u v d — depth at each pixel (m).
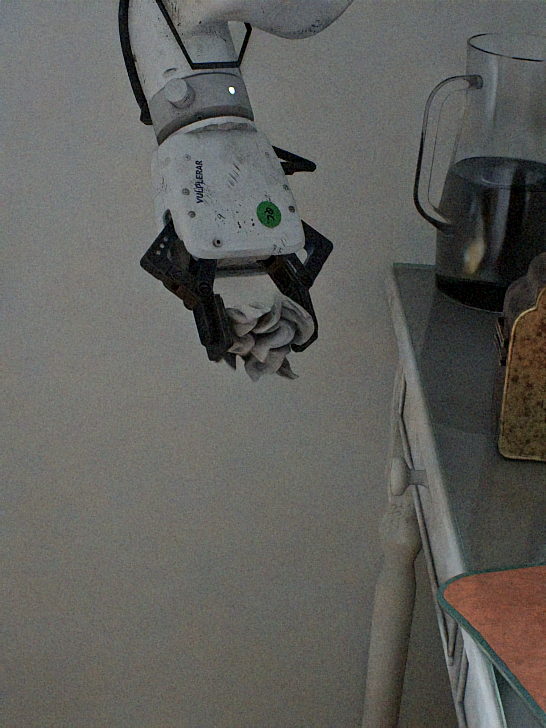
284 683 1.810
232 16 1.282
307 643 1.791
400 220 1.615
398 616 1.678
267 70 1.557
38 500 1.720
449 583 1.048
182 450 1.702
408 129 1.581
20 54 1.546
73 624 1.777
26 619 1.773
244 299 1.642
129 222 1.610
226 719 1.826
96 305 1.641
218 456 1.706
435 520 1.325
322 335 1.658
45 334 1.652
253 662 1.799
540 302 1.165
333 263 1.630
